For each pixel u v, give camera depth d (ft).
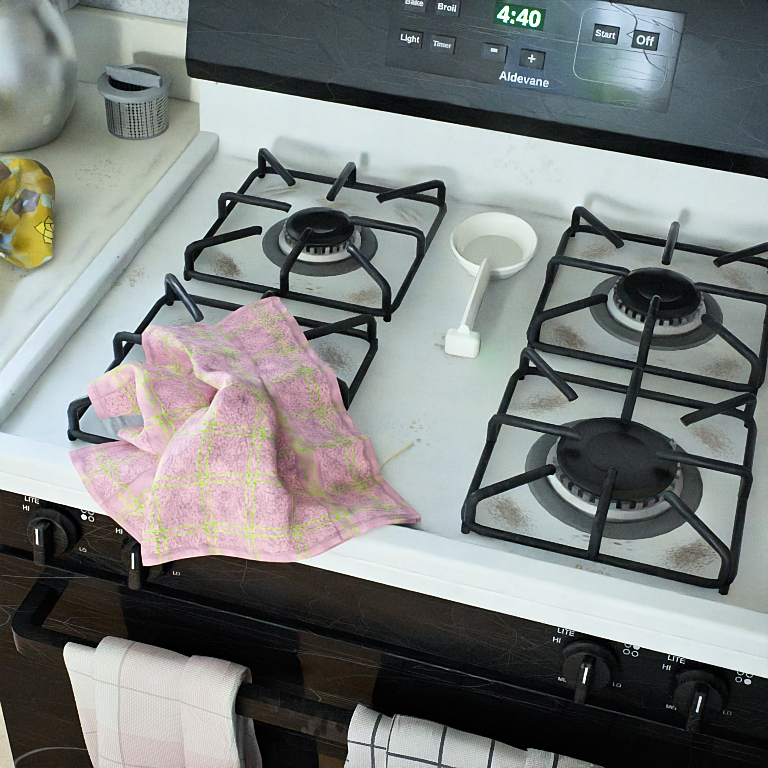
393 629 3.891
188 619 4.089
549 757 3.721
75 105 5.516
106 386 3.993
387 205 5.102
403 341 4.476
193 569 3.997
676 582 3.706
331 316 4.567
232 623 4.040
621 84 4.656
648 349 4.313
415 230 4.735
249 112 5.242
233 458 3.735
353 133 5.165
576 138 4.782
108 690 3.988
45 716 4.635
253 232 4.705
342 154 5.227
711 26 4.522
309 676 4.086
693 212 4.948
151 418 3.849
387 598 3.848
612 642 3.704
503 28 4.696
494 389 4.304
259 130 5.273
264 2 4.888
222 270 4.744
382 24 4.804
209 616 4.052
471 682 3.889
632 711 3.794
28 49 4.945
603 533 3.829
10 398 4.117
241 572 3.952
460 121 4.875
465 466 4.030
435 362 4.398
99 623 4.230
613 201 5.014
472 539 3.804
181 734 4.041
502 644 3.809
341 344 4.454
